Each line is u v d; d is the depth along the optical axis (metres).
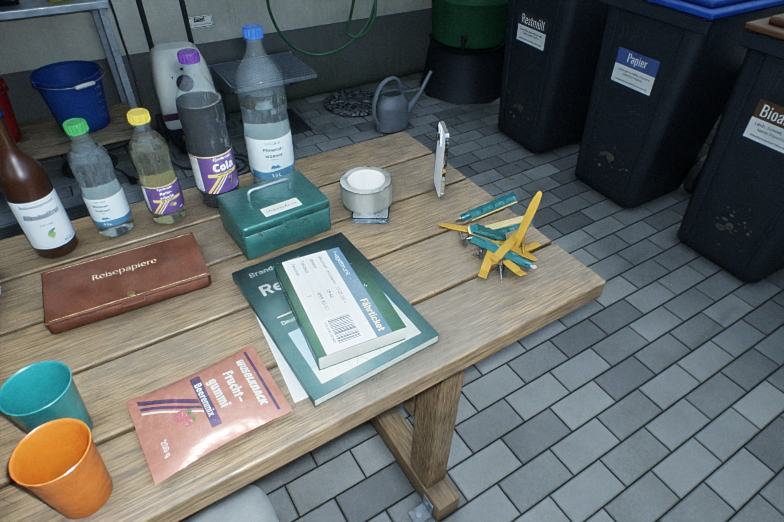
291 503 1.358
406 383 0.721
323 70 3.279
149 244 0.895
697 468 1.461
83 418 0.627
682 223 2.209
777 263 2.011
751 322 1.900
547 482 1.419
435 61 3.253
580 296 0.870
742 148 1.872
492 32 3.067
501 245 0.943
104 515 0.576
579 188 2.568
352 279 0.813
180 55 0.850
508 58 2.710
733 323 1.903
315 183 1.105
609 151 2.378
